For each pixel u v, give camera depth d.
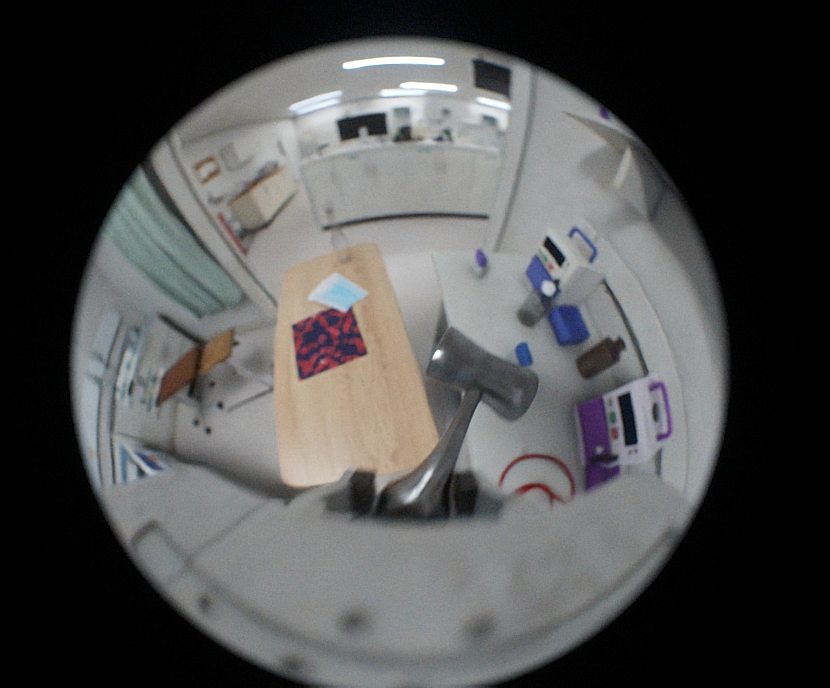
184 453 1.174
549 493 0.289
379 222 2.172
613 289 0.314
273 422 1.291
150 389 0.656
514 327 0.451
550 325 0.449
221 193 1.446
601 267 0.280
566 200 0.386
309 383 0.478
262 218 2.394
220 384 1.445
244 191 1.845
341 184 1.604
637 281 0.225
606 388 0.366
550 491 0.289
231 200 1.813
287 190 2.865
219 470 1.134
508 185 0.653
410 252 1.866
